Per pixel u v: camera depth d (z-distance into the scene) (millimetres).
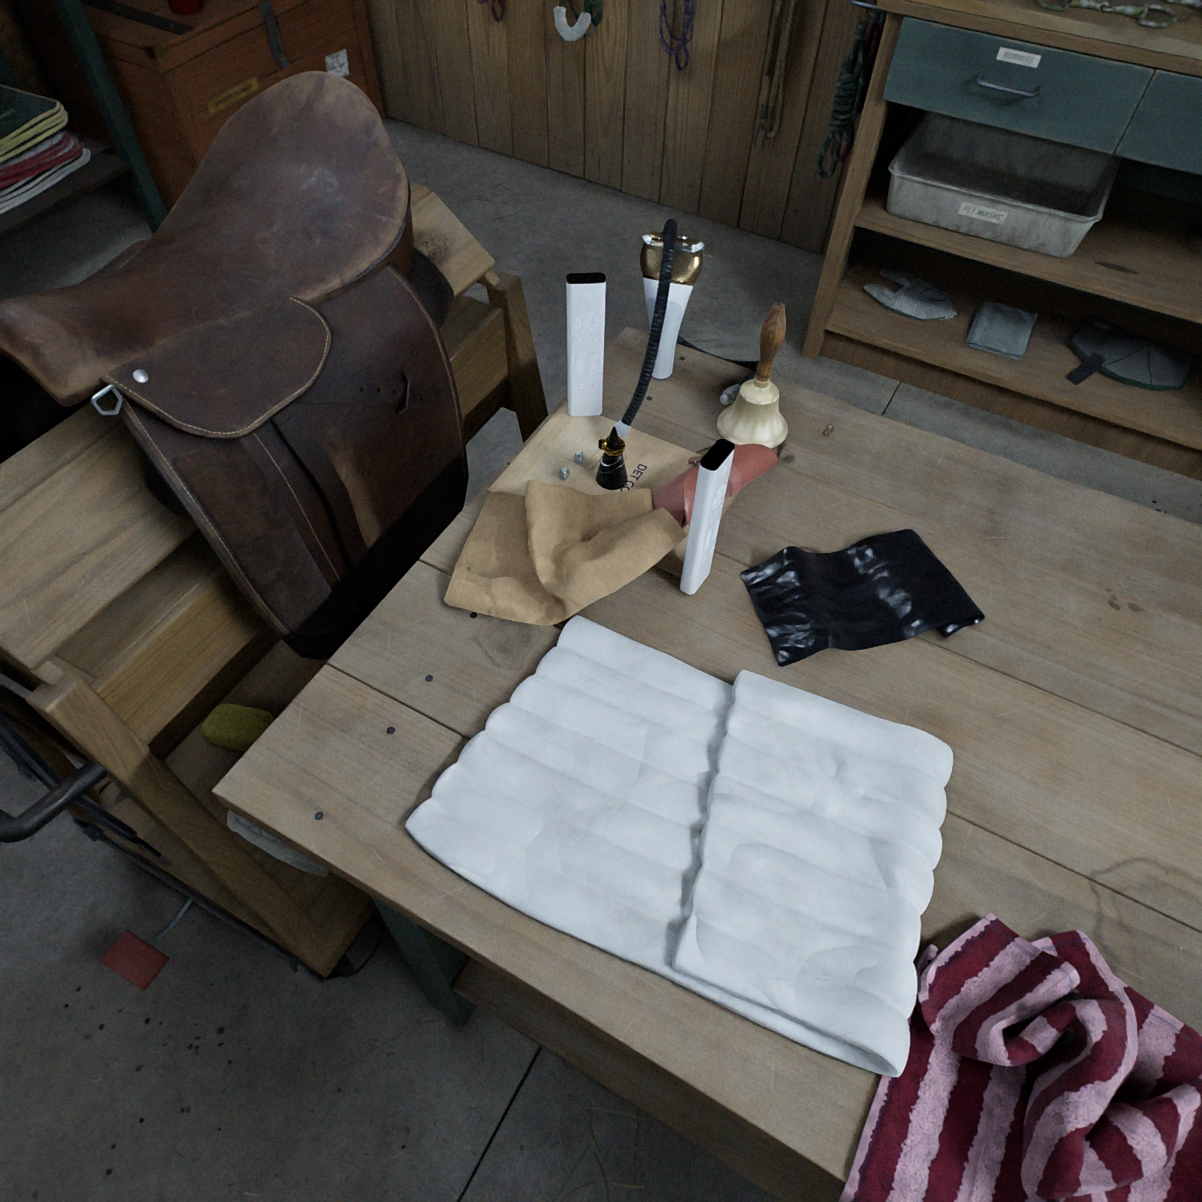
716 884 681
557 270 2600
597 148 2795
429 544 1130
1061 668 837
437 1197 1242
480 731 782
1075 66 1642
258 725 1438
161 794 918
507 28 2667
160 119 2436
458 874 705
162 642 876
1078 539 936
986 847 729
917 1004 637
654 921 677
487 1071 1335
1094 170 2093
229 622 954
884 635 852
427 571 890
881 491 972
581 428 1015
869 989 631
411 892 695
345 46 2799
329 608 974
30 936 1440
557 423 1019
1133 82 1618
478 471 2095
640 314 2481
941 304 2319
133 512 850
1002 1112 610
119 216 2706
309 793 743
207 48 2391
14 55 2557
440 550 907
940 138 2190
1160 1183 583
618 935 667
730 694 796
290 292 896
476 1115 1300
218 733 1427
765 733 760
